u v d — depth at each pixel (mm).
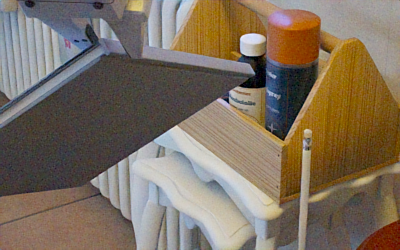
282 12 1244
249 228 1361
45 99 671
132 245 2318
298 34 1202
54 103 690
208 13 1458
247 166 1315
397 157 1361
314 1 1597
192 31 1455
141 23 628
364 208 1622
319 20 1222
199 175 1438
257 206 1277
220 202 1411
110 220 2409
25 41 2389
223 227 1357
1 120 684
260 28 1523
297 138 1241
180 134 1441
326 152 1280
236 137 1320
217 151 1374
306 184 867
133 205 1615
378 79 1277
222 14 1473
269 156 1262
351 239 1676
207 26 1467
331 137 1274
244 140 1304
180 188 1444
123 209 2105
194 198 1421
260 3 1360
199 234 2034
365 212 1622
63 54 2051
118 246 2315
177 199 1426
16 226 2387
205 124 1383
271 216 1267
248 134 1292
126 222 2401
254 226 1336
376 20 1477
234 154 1336
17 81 2490
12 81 2532
